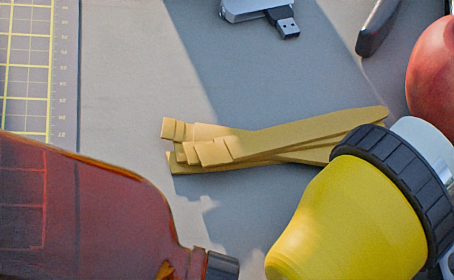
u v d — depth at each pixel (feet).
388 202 1.712
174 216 1.919
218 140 2.002
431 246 1.761
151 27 2.234
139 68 2.150
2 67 2.081
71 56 2.129
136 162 1.988
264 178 2.010
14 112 2.010
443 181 1.786
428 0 2.431
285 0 2.316
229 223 1.927
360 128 1.819
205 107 2.107
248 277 1.856
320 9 2.354
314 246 1.702
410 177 1.718
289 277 1.698
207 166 1.949
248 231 1.922
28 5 2.207
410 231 1.719
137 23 2.235
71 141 1.985
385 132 1.766
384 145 1.748
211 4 2.310
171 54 2.190
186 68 2.170
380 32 2.242
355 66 2.250
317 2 2.368
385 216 1.704
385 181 1.725
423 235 1.737
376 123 2.094
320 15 2.340
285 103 2.147
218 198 1.961
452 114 2.026
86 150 1.989
